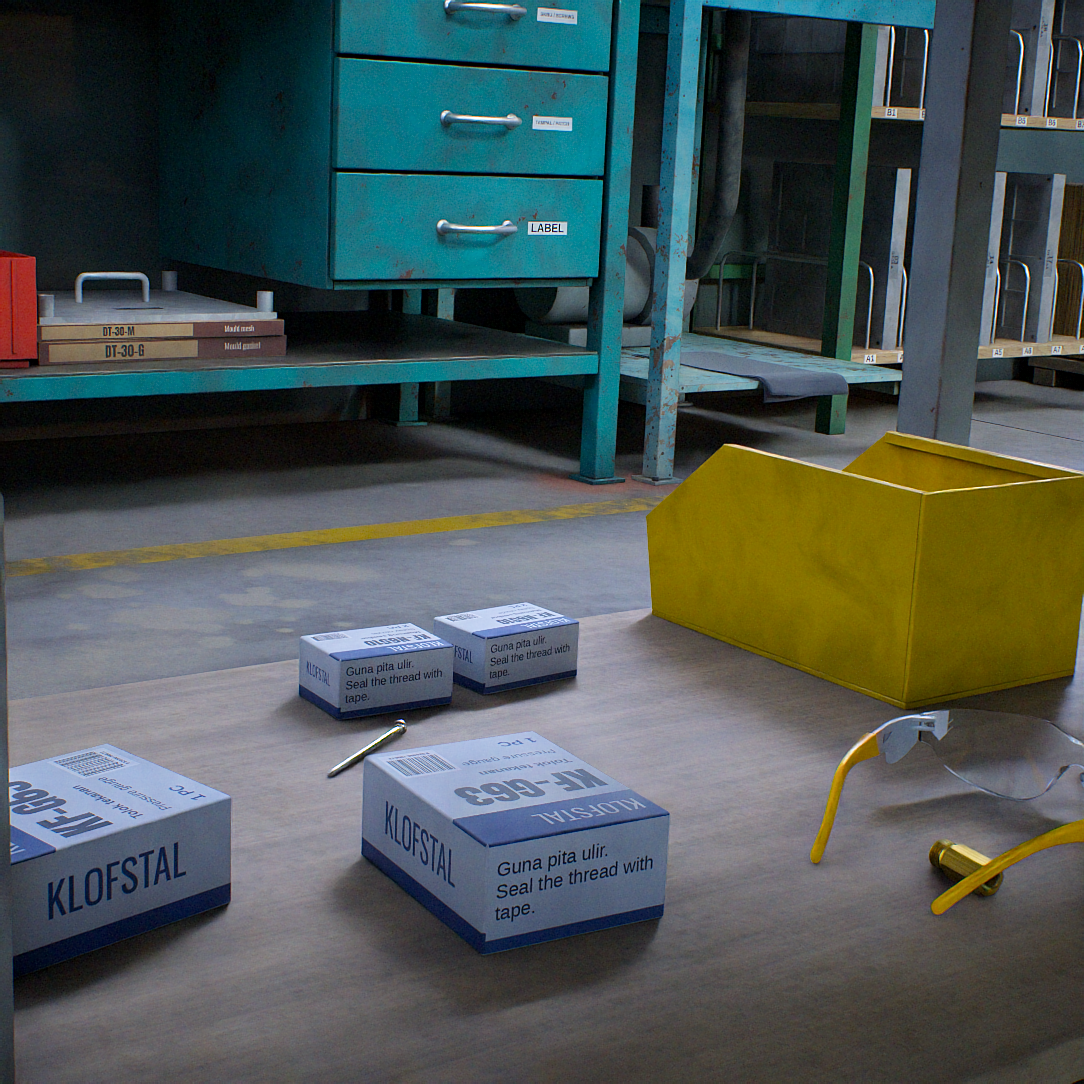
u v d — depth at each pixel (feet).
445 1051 2.054
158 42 9.677
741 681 3.512
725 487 3.729
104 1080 1.959
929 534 3.318
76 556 7.222
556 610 6.756
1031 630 3.551
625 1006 2.181
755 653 3.703
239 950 2.279
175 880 2.331
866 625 3.439
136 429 10.061
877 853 2.689
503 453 9.970
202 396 10.253
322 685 3.209
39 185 9.463
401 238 8.300
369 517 8.194
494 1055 2.051
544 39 8.530
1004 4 4.319
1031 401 13.075
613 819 2.362
